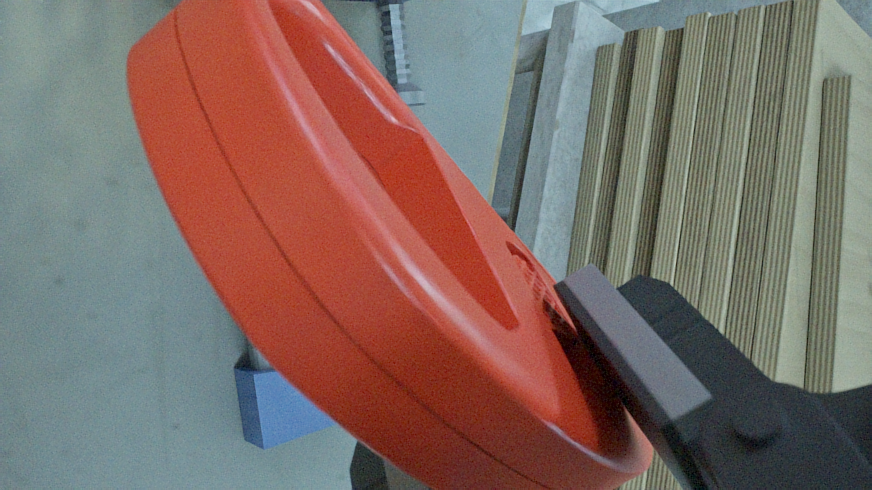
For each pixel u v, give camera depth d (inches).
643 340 3.67
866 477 2.55
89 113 9.75
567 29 18.91
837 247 14.97
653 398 3.35
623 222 17.66
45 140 9.41
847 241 15.01
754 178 15.71
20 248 9.25
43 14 9.37
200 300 10.79
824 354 14.94
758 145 15.80
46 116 9.42
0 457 9.13
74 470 9.70
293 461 11.82
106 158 9.90
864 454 2.83
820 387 14.93
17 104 9.20
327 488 12.24
